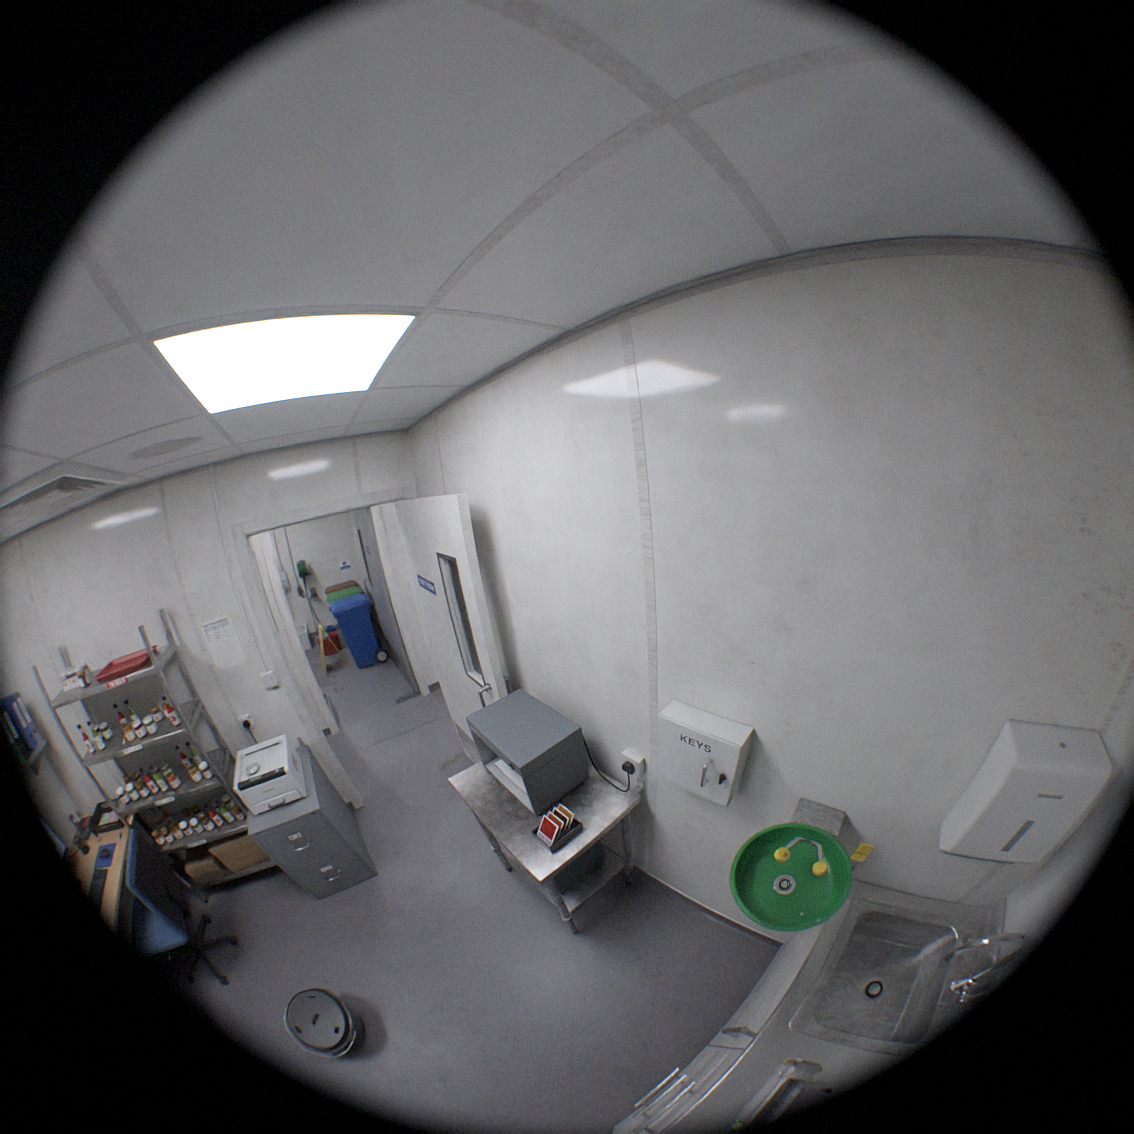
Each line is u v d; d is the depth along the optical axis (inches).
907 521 17.24
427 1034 15.70
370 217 10.42
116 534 28.78
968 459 12.95
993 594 12.77
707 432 27.06
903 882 16.23
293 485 59.67
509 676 66.95
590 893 43.40
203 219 4.39
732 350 23.27
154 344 9.00
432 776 86.31
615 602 40.00
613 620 40.98
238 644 51.85
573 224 15.02
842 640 22.34
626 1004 25.15
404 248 14.13
